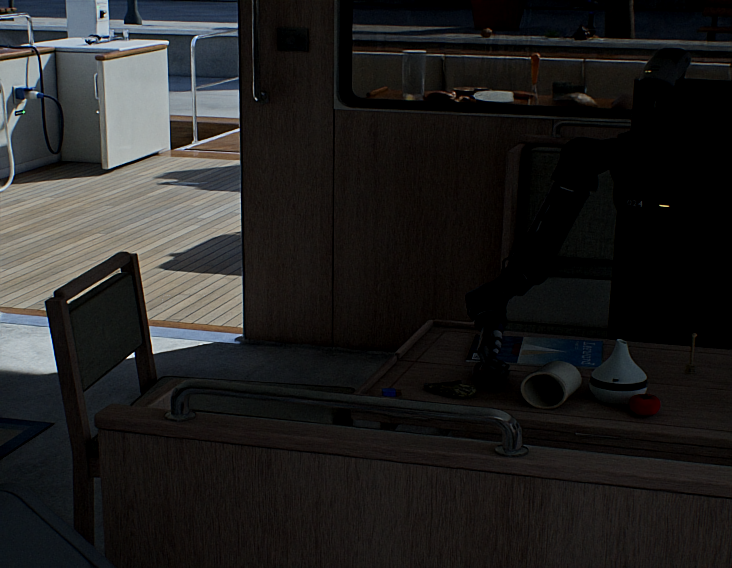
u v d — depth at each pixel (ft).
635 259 10.884
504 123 14.313
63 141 27.870
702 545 5.294
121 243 20.750
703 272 10.662
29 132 26.770
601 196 13.477
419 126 14.565
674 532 5.308
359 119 14.716
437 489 5.521
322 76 14.674
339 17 14.496
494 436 9.145
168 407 6.344
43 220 22.319
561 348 10.517
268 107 14.947
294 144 15.003
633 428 8.887
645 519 5.323
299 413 9.517
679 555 5.333
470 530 5.541
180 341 15.865
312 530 5.738
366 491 5.611
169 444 5.791
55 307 8.745
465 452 5.441
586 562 5.448
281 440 5.626
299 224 15.286
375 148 14.772
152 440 5.807
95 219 22.433
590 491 5.347
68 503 11.381
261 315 15.770
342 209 15.094
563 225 10.345
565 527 5.424
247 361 15.156
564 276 14.221
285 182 15.172
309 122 14.877
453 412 5.431
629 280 10.958
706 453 8.774
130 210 23.172
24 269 19.122
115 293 9.623
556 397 9.416
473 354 10.348
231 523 5.834
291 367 14.964
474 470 5.453
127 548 6.018
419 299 15.190
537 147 13.746
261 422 5.747
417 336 10.701
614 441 8.915
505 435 5.406
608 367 9.299
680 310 10.821
